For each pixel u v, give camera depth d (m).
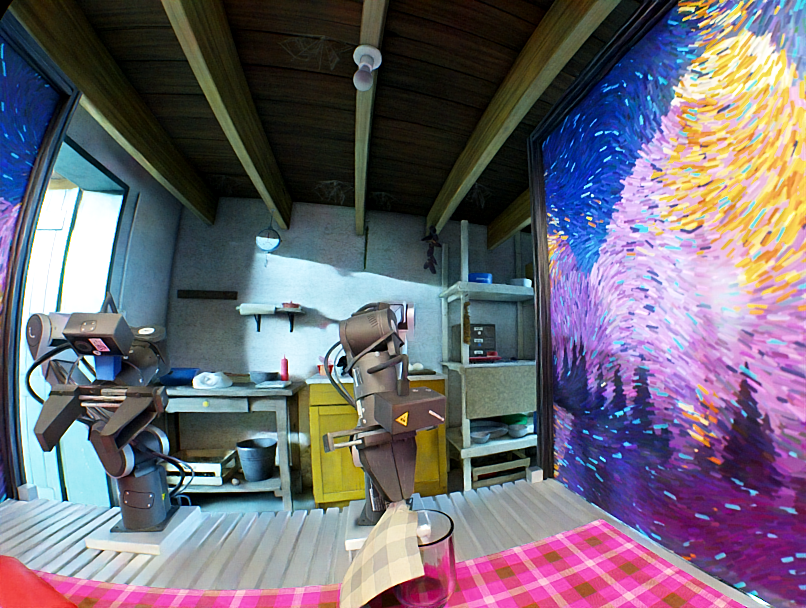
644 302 0.447
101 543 0.234
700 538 0.325
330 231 2.187
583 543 0.408
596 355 0.548
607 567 0.348
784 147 0.249
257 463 1.534
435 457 1.930
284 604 0.258
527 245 2.943
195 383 1.401
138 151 0.928
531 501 0.555
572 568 0.353
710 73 0.316
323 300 2.128
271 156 1.465
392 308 0.536
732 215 0.315
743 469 0.290
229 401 1.442
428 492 1.921
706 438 0.340
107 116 0.691
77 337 0.201
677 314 0.392
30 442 0.752
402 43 0.937
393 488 0.326
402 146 1.578
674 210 0.393
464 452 1.889
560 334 0.660
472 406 1.900
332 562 0.365
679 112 0.370
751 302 0.297
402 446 0.358
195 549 0.310
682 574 0.310
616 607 0.275
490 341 2.385
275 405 1.566
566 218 0.643
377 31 0.690
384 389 0.358
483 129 1.335
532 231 0.727
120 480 0.286
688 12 0.325
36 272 0.843
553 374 0.681
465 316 1.973
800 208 0.242
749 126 0.282
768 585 0.234
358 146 1.218
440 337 2.488
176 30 0.507
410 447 0.364
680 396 0.381
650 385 0.431
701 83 0.331
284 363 1.836
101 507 0.318
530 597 0.305
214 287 1.797
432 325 2.469
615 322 0.505
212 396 1.403
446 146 1.600
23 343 0.787
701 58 0.323
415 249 2.466
